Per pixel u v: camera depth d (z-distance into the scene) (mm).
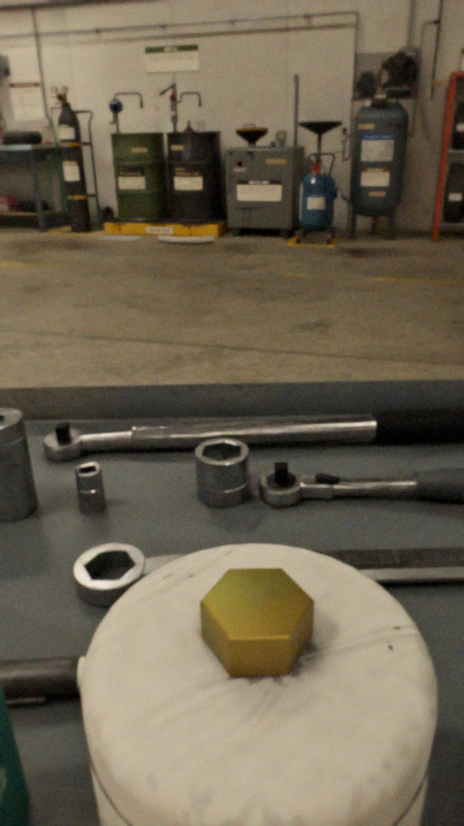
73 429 504
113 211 7382
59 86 6942
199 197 6396
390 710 142
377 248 5743
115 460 483
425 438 488
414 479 419
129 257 5608
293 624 148
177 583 181
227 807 124
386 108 5606
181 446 489
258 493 430
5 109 7228
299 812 124
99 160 7169
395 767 132
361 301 4085
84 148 7159
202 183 6346
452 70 5848
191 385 532
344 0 5855
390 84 5605
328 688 147
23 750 260
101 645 163
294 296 4238
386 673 150
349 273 4835
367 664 153
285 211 6227
